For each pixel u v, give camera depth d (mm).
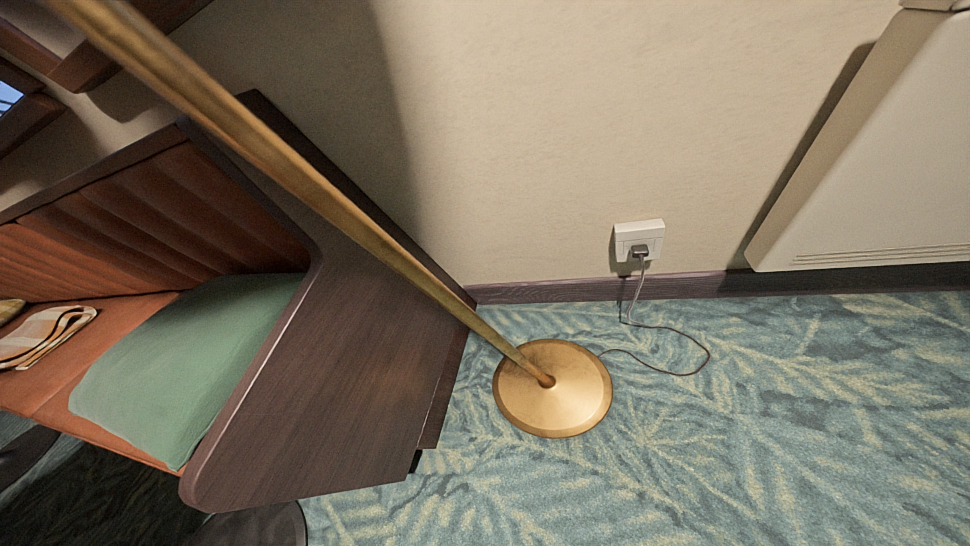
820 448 488
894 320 585
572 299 854
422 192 544
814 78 310
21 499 1010
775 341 625
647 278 697
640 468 543
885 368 536
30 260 801
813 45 286
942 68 234
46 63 393
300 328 416
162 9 307
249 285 484
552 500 550
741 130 368
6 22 359
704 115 357
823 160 337
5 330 1170
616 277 724
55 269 834
